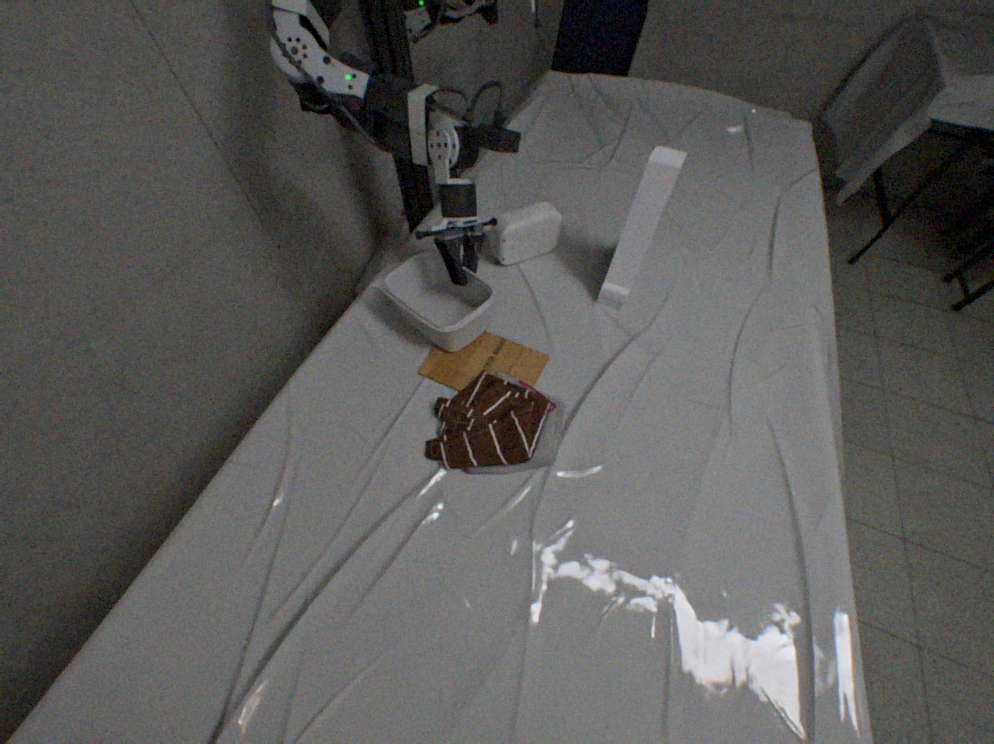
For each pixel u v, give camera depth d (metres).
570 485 0.493
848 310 1.679
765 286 0.691
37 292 0.567
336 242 1.099
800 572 0.432
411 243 0.766
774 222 0.789
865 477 1.264
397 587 0.428
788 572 0.435
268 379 1.042
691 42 1.965
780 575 0.434
